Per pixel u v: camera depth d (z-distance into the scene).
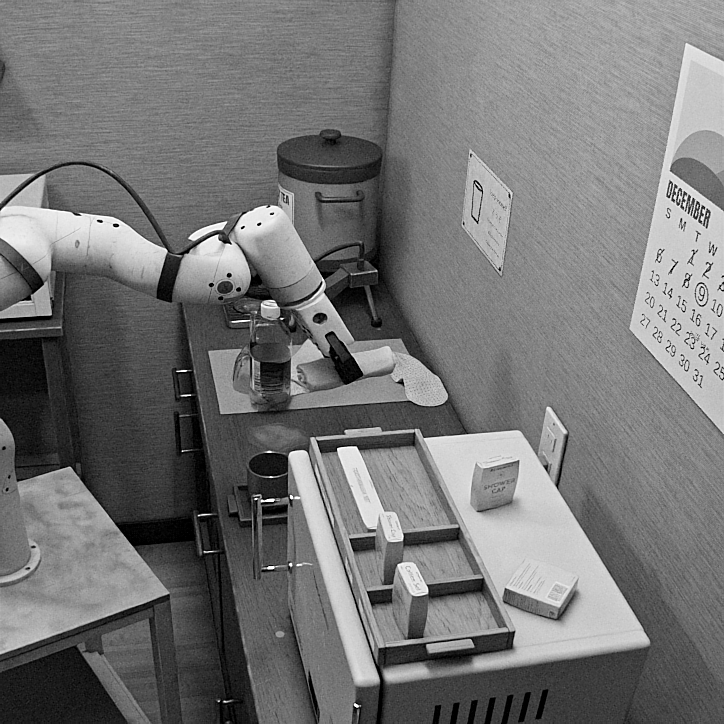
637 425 1.219
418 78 1.983
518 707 1.025
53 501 1.810
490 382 1.728
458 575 1.082
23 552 1.633
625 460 1.257
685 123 1.045
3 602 1.584
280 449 1.776
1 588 1.611
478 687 0.992
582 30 1.261
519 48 1.469
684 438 1.111
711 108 0.994
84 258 1.332
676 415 1.125
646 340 1.177
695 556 1.103
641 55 1.122
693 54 1.014
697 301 1.059
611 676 1.028
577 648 1.002
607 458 1.307
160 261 1.326
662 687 1.195
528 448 1.300
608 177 1.236
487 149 1.643
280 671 1.340
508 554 1.123
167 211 2.254
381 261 2.406
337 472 1.231
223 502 1.644
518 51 1.474
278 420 1.853
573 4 1.277
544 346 1.484
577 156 1.316
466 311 1.822
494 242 1.647
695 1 0.999
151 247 1.329
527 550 1.130
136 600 1.606
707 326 1.044
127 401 2.507
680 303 1.094
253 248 1.397
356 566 1.057
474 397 1.818
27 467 2.463
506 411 1.663
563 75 1.331
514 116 1.516
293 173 1.996
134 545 2.755
